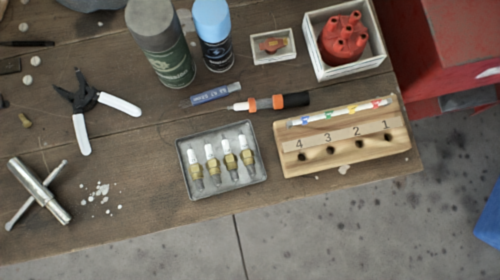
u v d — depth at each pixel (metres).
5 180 0.707
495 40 0.751
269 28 0.749
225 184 0.701
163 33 0.535
